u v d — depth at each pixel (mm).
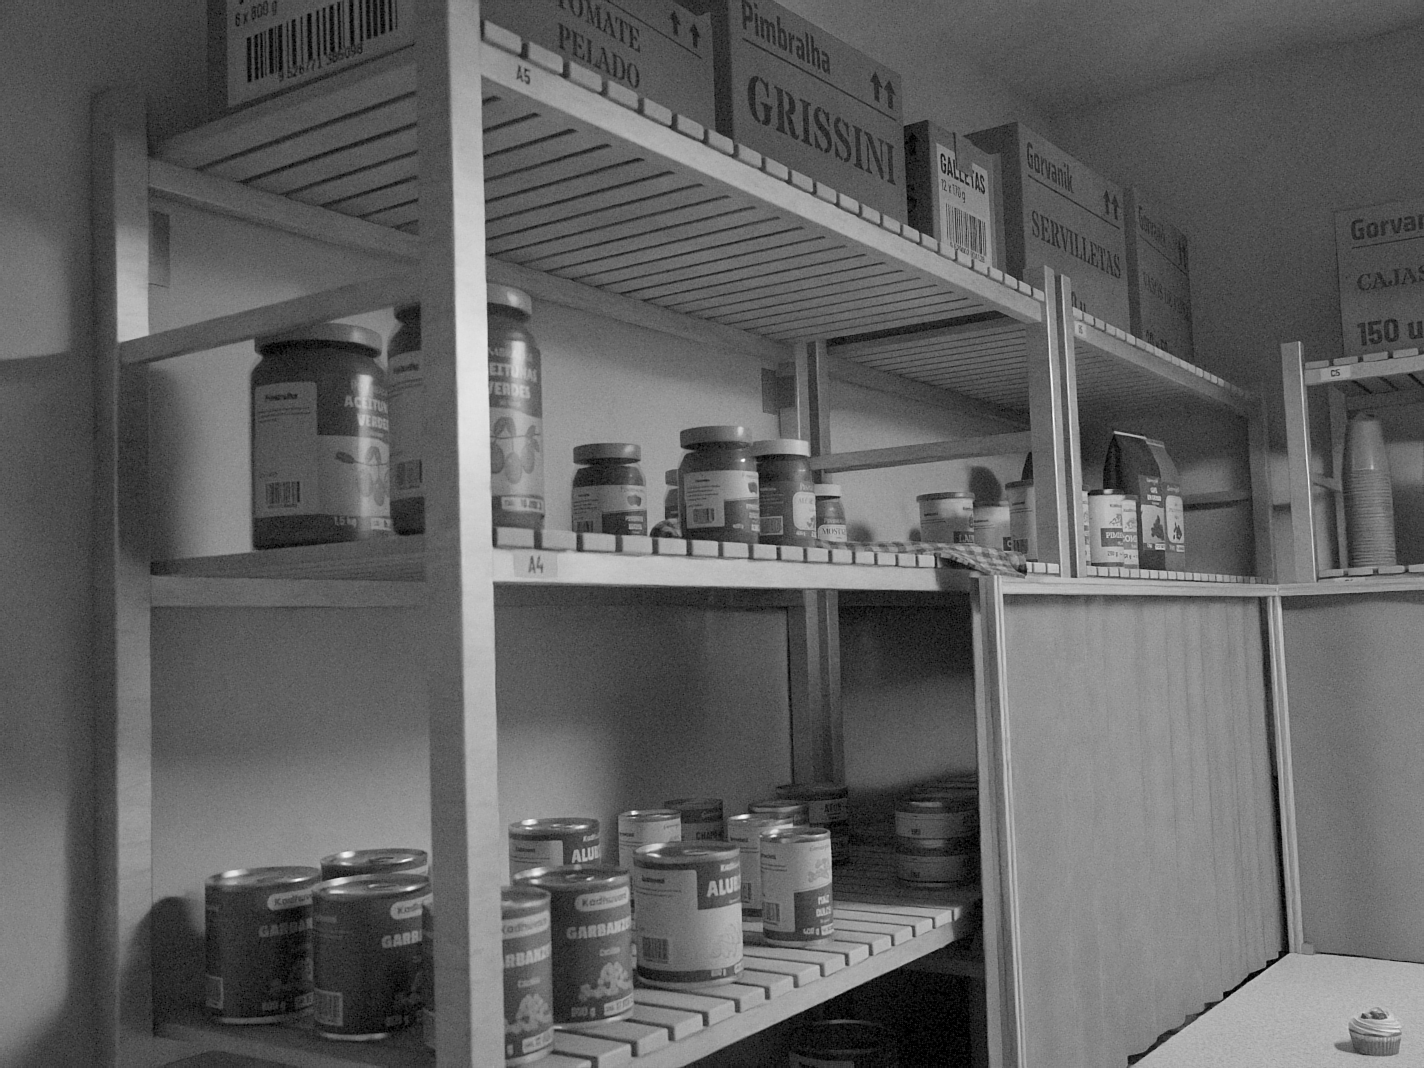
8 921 1158
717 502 1393
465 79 1027
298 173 1335
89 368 1253
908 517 2570
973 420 2842
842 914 1587
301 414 1210
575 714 1765
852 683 2354
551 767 1721
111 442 1231
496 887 994
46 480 1213
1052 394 1966
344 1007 1140
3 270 1195
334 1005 1143
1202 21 2848
